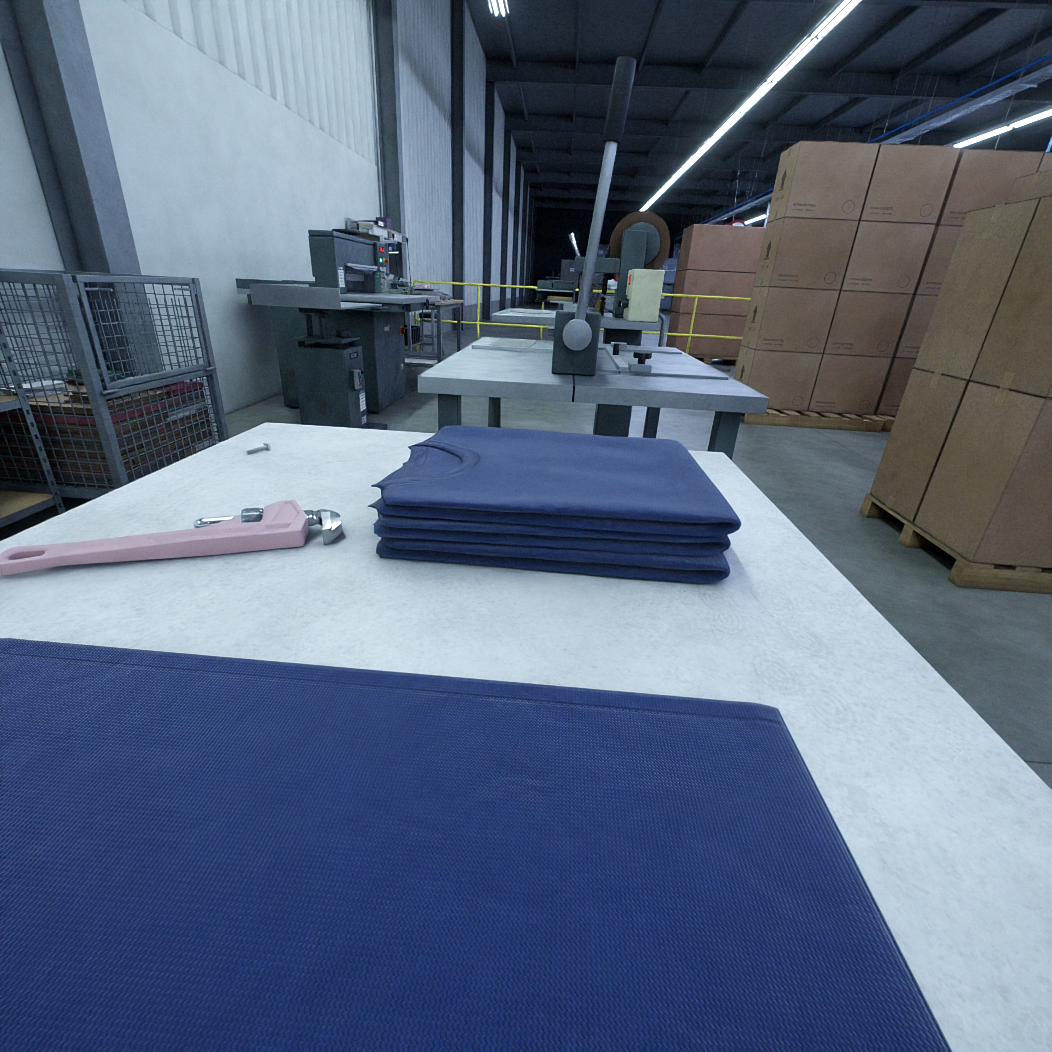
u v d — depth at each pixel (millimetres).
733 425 998
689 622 424
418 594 442
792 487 3230
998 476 2029
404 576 468
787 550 555
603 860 239
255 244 4412
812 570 517
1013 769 304
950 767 303
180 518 554
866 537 2590
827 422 4743
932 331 2450
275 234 4702
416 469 582
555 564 487
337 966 197
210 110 3752
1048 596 2137
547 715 317
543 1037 181
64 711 303
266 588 439
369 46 6535
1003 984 206
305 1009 185
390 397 4677
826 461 3796
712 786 278
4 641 353
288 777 270
